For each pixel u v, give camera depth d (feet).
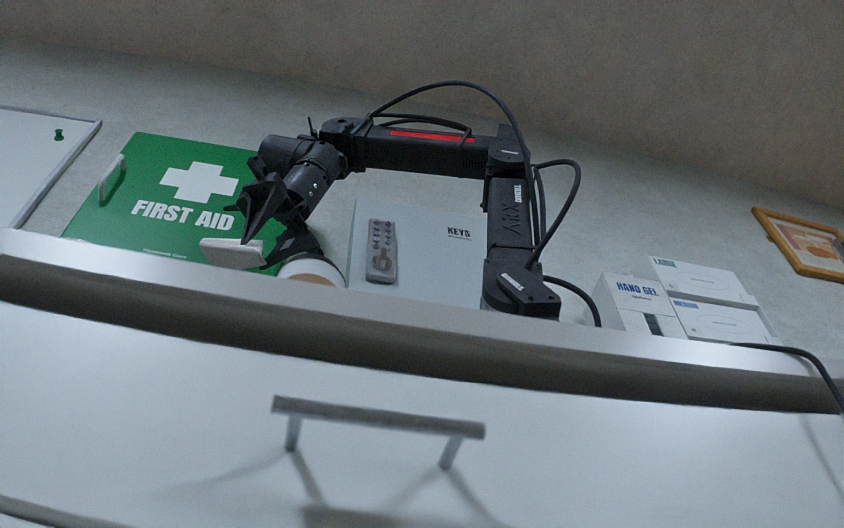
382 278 3.457
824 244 6.004
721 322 3.945
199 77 5.709
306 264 1.903
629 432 1.472
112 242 2.951
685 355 1.653
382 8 5.775
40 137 4.235
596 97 6.340
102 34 5.745
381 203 4.127
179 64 5.866
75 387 1.205
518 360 1.567
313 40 5.927
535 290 2.006
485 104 6.365
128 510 1.025
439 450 1.316
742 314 4.086
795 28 5.866
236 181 3.635
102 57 5.668
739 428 1.558
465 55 6.065
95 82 5.208
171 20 5.725
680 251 5.100
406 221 4.022
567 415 1.478
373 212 4.020
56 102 4.779
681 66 6.143
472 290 3.601
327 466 1.220
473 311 1.607
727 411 1.605
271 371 1.386
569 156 6.111
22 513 0.978
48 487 1.008
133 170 3.489
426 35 5.940
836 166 6.839
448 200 4.868
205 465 1.149
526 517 1.219
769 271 5.227
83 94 4.983
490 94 2.556
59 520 0.984
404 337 1.509
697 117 6.476
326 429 1.294
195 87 5.516
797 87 6.257
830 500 1.390
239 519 1.076
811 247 5.841
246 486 1.137
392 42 5.970
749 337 3.879
